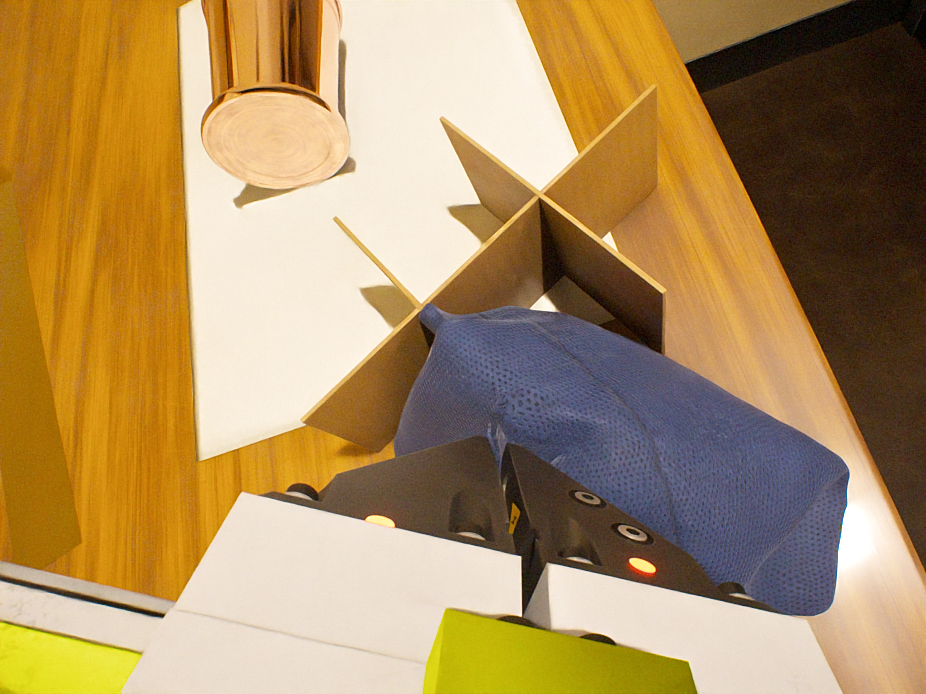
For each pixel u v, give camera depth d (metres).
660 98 0.312
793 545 0.222
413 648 0.071
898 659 0.207
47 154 0.457
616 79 0.324
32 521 0.341
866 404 1.037
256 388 0.325
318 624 0.070
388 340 0.229
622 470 0.191
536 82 0.339
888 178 1.155
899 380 1.034
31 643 0.068
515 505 0.120
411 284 0.318
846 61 1.262
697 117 0.302
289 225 0.357
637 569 0.097
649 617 0.083
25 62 0.514
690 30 1.186
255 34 0.309
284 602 0.072
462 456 0.132
